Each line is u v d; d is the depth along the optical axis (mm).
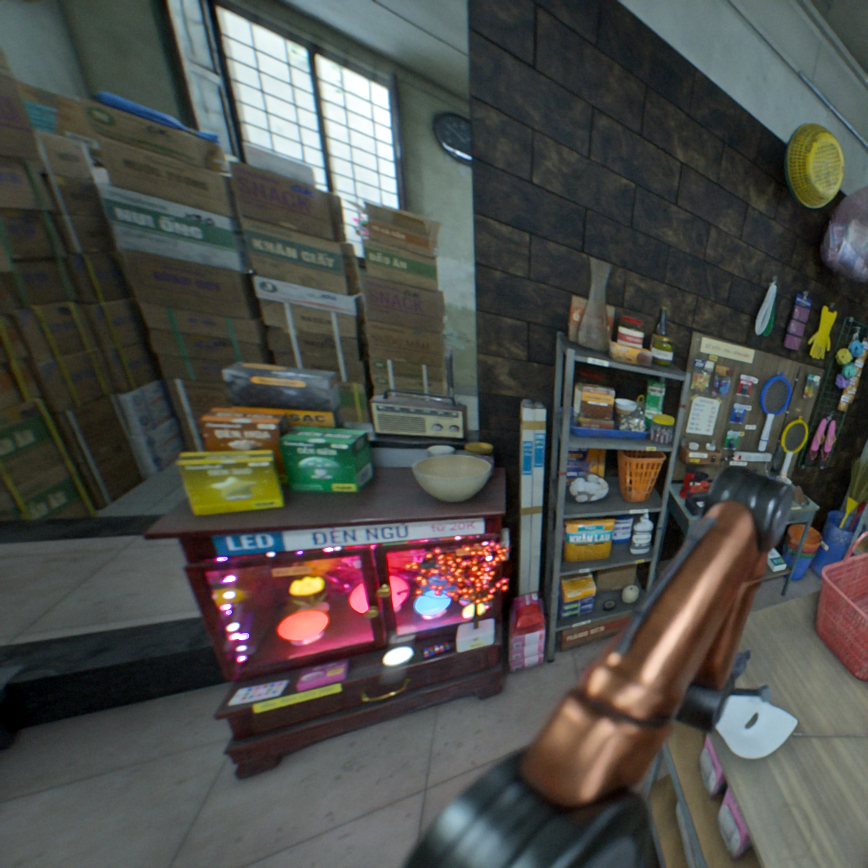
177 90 2251
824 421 2449
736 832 753
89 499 1577
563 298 1317
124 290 1697
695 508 1709
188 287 1771
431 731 1281
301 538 973
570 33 1050
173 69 2224
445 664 1281
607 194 1262
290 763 1107
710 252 1557
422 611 1288
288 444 958
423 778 1169
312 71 2594
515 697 1459
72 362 1491
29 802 909
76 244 1501
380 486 1126
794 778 676
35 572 1183
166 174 1633
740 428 2065
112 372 1659
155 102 2200
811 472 2694
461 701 1389
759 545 399
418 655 1235
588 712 248
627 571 1847
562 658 1661
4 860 833
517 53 1008
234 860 927
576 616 1649
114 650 1074
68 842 878
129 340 1716
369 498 1068
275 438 968
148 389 1805
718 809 842
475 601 1258
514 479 1486
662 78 1214
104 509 1615
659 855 973
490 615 1411
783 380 2061
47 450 1412
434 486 1091
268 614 1141
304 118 3450
